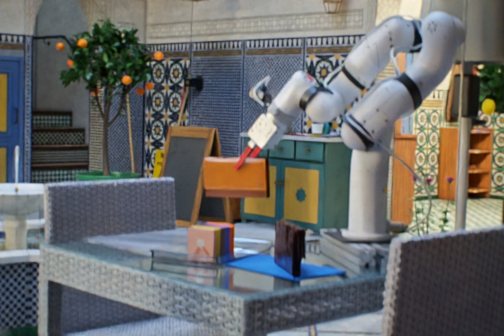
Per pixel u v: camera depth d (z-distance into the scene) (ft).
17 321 14.165
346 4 25.844
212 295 6.236
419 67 7.349
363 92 25.471
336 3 25.702
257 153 8.179
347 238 7.573
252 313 6.077
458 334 6.525
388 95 7.209
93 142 32.429
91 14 31.872
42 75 38.048
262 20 28.339
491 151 37.854
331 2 25.663
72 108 36.438
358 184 7.597
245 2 28.893
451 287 6.190
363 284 6.810
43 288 7.889
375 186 7.562
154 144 32.554
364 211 7.583
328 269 6.953
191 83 30.235
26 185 16.585
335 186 25.120
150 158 32.750
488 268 6.465
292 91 7.802
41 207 15.537
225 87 29.688
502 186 37.709
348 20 25.794
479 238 6.350
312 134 25.378
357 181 7.603
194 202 22.206
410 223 27.299
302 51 27.132
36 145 34.284
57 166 33.001
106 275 7.183
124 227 9.327
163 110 32.116
